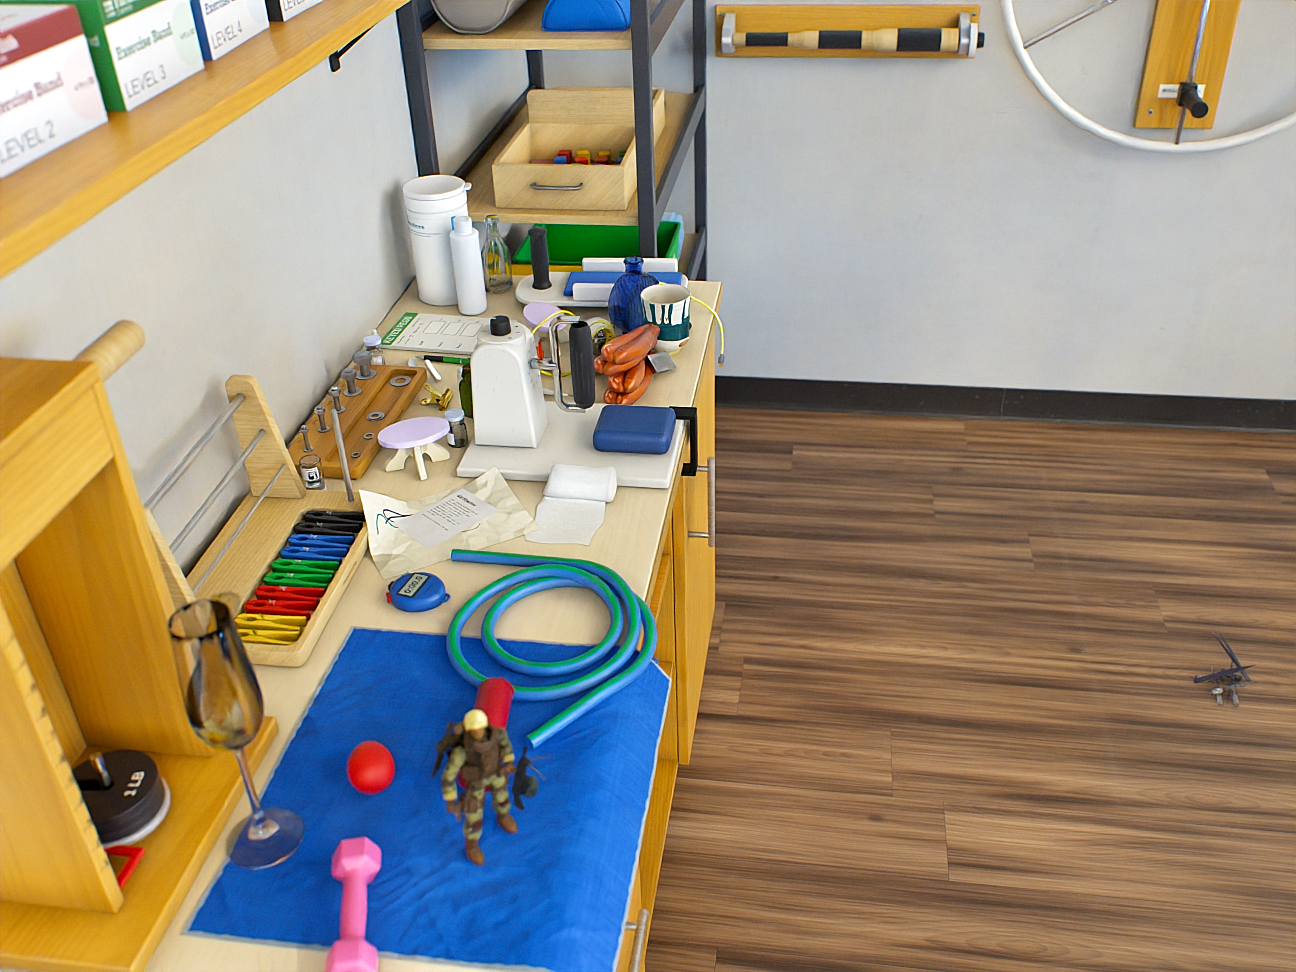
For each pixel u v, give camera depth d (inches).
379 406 71.13
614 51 117.78
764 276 128.28
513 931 40.84
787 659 101.15
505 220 90.14
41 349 46.90
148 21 42.68
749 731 94.25
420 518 61.92
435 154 87.51
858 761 91.25
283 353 67.80
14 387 36.85
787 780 89.88
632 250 114.18
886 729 93.97
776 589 109.10
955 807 87.21
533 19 87.70
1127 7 108.86
